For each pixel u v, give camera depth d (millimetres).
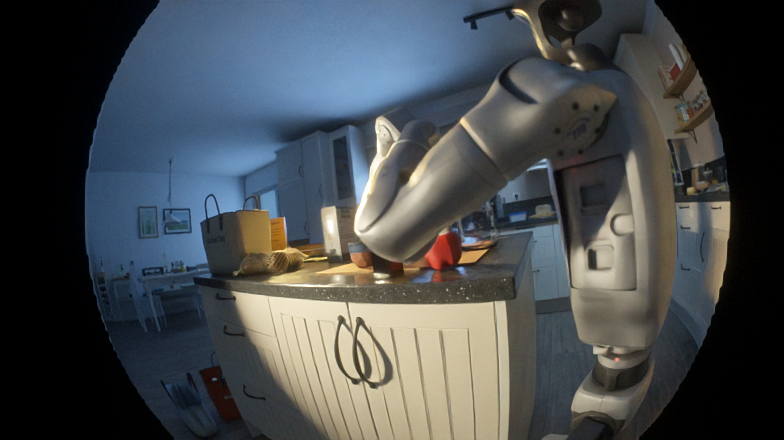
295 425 708
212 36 1384
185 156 3397
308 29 1720
